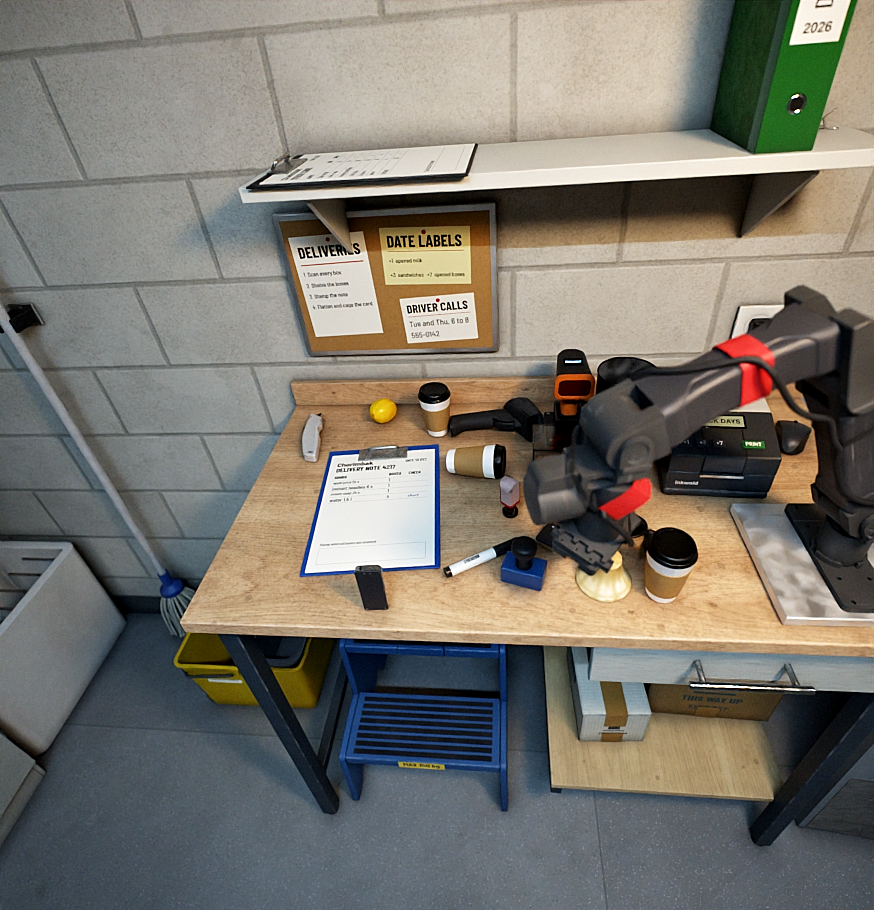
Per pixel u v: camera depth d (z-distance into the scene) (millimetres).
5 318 1140
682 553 722
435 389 1090
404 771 1455
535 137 910
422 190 766
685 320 1087
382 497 996
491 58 848
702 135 838
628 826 1322
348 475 1053
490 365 1187
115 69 899
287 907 1245
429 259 1033
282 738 1117
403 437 1146
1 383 1334
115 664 1773
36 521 1659
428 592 828
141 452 1440
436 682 1646
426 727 1324
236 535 953
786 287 1029
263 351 1214
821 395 604
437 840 1327
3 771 1372
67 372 1296
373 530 932
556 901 1220
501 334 1139
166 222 1051
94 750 1558
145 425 1379
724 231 977
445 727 1321
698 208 957
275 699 1026
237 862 1320
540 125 898
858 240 968
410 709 1361
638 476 544
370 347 1163
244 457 1420
